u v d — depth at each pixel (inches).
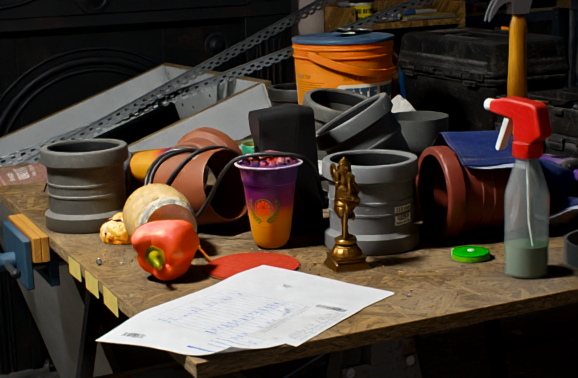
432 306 53.40
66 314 106.43
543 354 130.25
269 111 65.39
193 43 132.30
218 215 66.31
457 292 55.34
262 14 133.67
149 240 57.72
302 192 66.55
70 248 65.56
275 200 62.80
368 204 61.66
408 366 54.22
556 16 181.74
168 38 130.90
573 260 58.80
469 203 63.09
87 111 119.01
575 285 55.81
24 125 125.52
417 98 100.48
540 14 180.45
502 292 55.11
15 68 124.03
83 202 68.55
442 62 95.45
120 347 102.04
